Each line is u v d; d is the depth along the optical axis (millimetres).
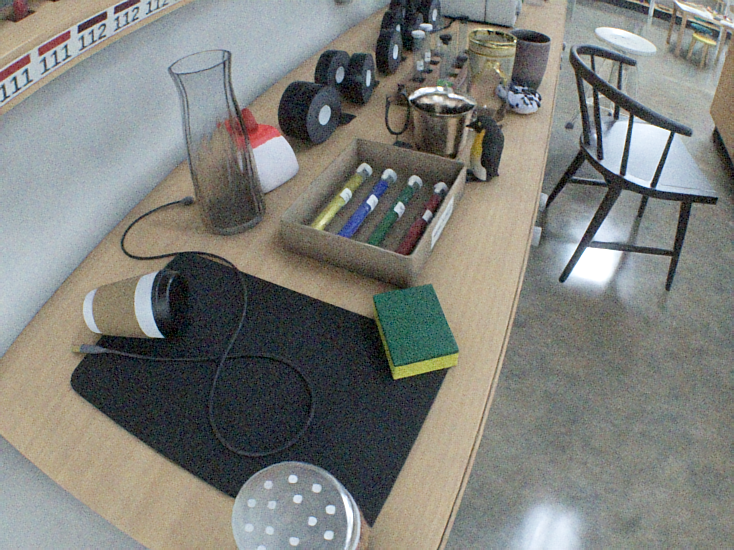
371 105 773
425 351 409
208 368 429
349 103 780
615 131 1602
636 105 1154
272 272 515
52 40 278
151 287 411
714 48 4117
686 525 1055
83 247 540
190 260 527
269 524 226
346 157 604
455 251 530
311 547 218
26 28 262
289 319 467
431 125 582
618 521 1101
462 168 574
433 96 625
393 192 600
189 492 350
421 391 409
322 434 384
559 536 1096
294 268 518
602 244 1587
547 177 2167
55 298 498
